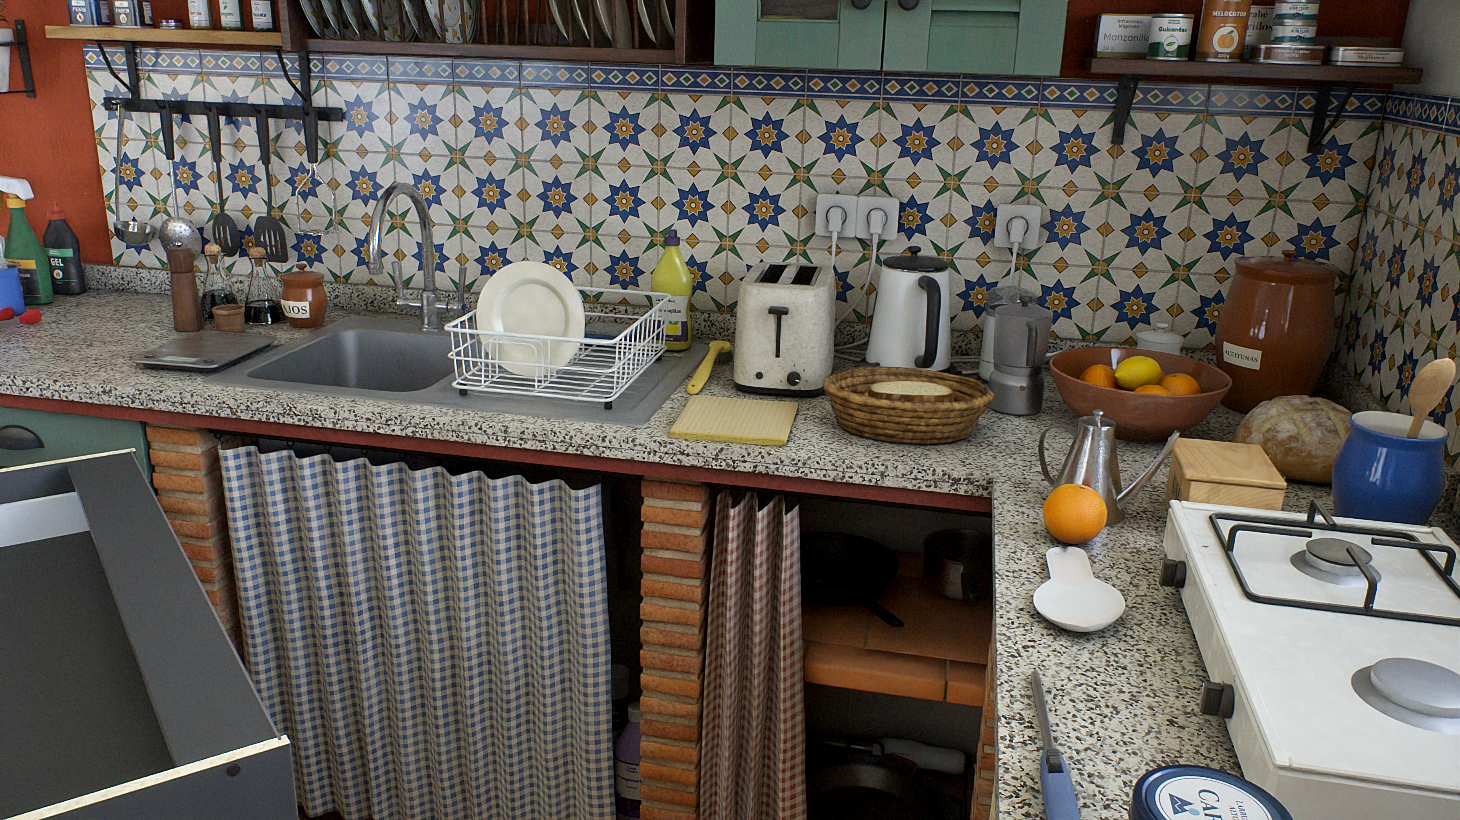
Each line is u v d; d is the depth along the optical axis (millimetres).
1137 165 2065
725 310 2319
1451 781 857
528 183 2326
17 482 1832
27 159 2574
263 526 2049
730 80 2176
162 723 1180
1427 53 1808
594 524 1882
